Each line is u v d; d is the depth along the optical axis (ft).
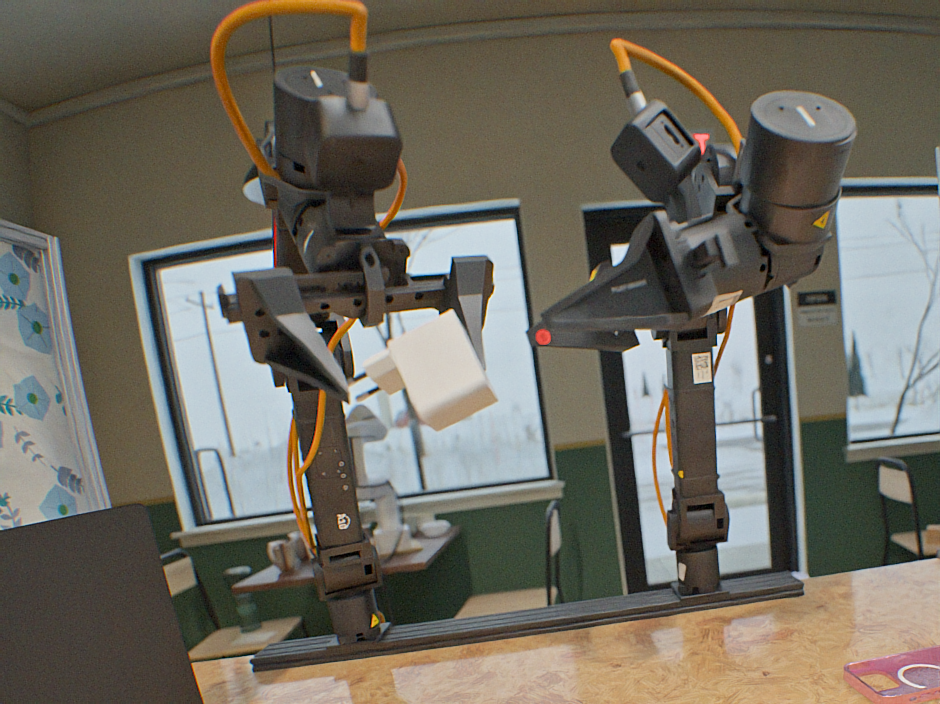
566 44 7.483
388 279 1.153
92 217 7.155
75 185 7.023
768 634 2.238
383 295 1.116
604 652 2.247
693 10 7.454
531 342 1.196
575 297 1.022
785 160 1.011
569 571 9.020
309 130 0.914
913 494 7.435
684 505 2.383
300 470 2.047
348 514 2.237
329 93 1.016
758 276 1.183
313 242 1.099
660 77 7.713
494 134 7.633
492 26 7.199
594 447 8.679
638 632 2.414
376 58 7.233
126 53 6.156
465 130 7.578
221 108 7.105
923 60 8.028
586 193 7.937
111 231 7.235
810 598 2.576
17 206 6.668
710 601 2.583
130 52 6.164
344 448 2.135
